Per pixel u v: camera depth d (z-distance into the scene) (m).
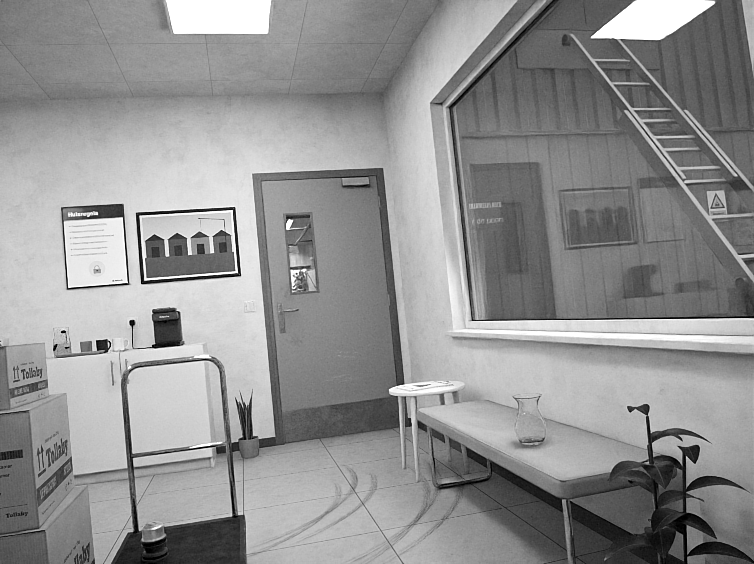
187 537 2.247
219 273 4.537
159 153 4.502
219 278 4.540
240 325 4.552
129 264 4.403
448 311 3.826
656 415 1.935
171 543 2.198
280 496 3.226
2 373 1.796
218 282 4.537
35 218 4.279
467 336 3.404
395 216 4.880
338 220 4.766
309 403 4.620
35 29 3.339
